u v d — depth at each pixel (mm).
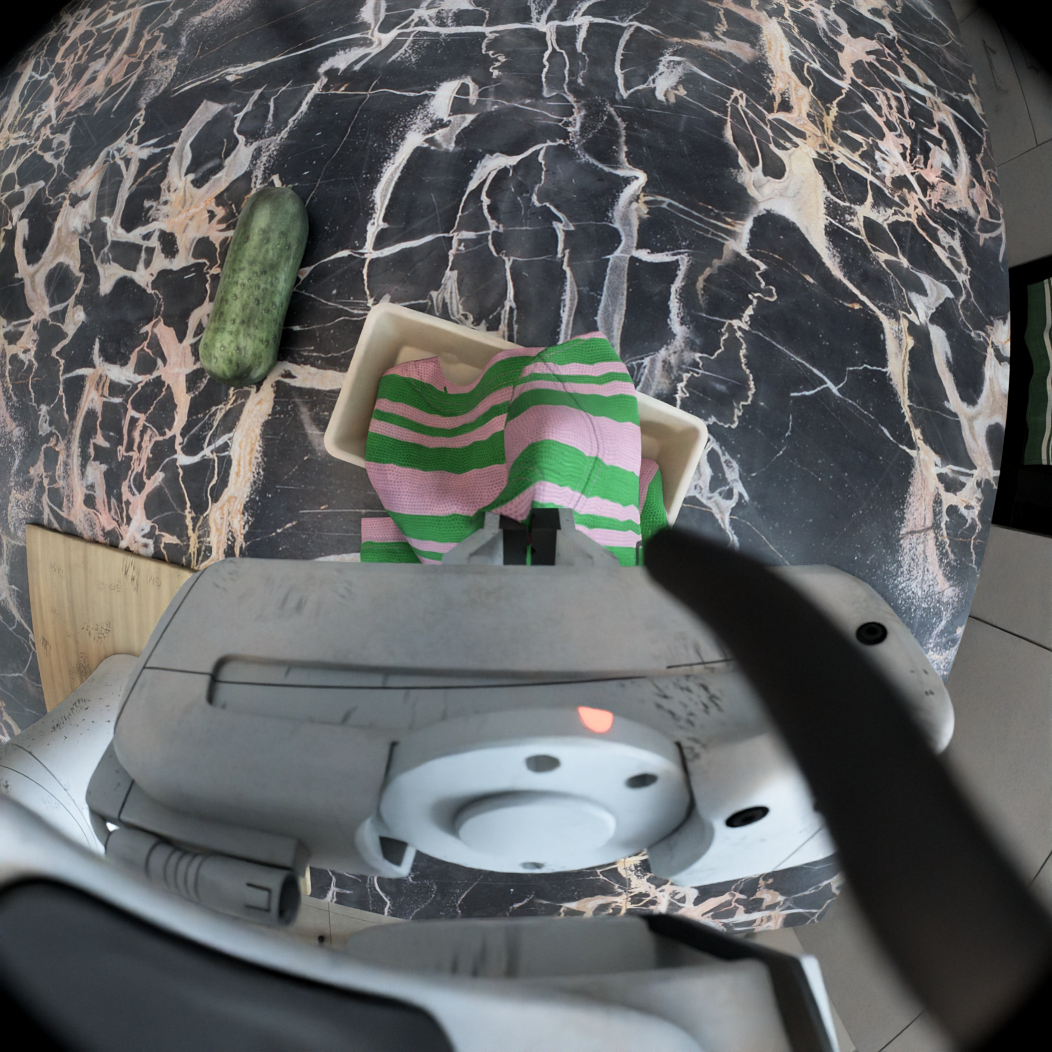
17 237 279
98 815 72
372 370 291
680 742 83
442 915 386
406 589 119
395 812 84
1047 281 521
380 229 297
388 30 266
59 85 247
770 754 69
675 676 100
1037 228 553
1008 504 702
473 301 307
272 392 314
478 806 78
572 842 86
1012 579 670
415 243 299
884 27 251
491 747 70
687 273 304
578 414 228
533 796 77
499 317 308
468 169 291
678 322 309
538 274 304
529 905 384
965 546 335
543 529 161
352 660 99
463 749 71
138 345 305
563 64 275
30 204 274
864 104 273
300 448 320
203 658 96
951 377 313
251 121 278
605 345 273
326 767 76
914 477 326
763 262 302
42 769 197
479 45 271
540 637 107
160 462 320
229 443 319
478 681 99
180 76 263
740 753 72
